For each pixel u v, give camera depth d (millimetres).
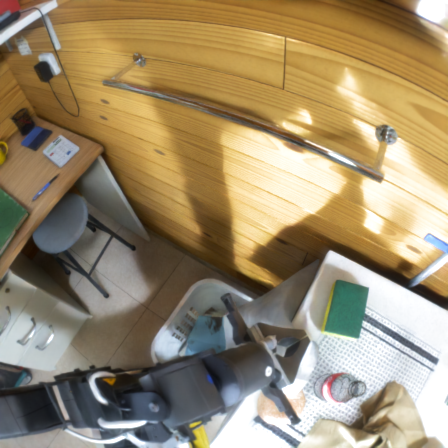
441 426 332
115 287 1480
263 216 774
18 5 507
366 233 572
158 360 1060
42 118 1165
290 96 421
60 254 1612
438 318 460
